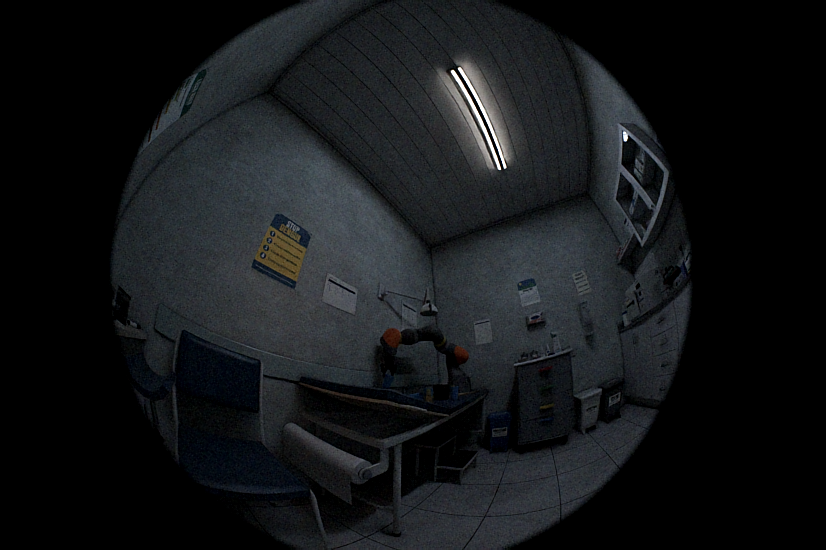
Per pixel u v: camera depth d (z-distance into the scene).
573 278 1.654
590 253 1.577
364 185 1.977
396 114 1.396
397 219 2.429
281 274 0.962
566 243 1.843
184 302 0.440
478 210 2.453
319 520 0.170
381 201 2.204
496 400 1.657
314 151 1.400
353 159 1.838
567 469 0.365
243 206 0.801
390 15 0.388
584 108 0.722
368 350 1.383
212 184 0.608
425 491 0.675
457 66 0.884
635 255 0.949
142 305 0.203
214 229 0.633
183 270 0.457
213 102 0.341
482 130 1.436
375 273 1.733
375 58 0.849
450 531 0.227
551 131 1.223
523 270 2.116
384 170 1.984
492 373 1.837
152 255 0.283
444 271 2.822
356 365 1.239
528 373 1.267
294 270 1.046
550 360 1.193
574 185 1.741
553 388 1.061
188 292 0.469
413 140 1.652
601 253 1.463
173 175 0.345
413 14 0.374
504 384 1.697
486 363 1.932
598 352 1.145
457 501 0.503
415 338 1.474
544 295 1.835
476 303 2.331
